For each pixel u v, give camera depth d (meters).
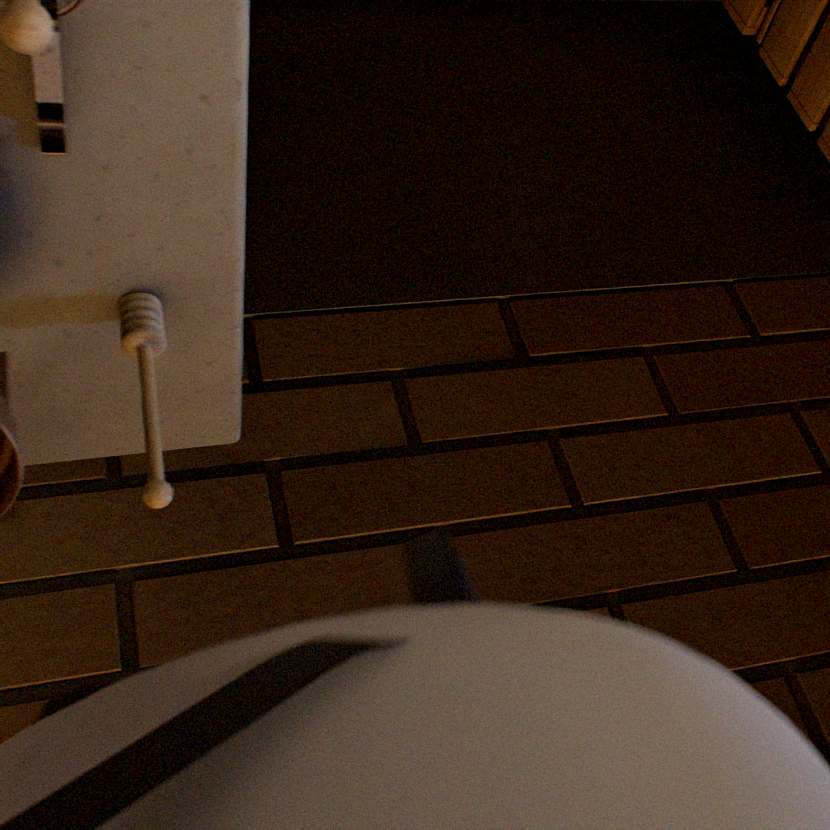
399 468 0.788
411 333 0.869
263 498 0.753
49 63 0.355
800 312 0.962
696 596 0.766
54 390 0.515
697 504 0.815
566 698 0.050
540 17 1.172
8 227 0.422
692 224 1.009
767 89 1.165
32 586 0.688
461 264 0.924
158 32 0.365
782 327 0.947
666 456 0.838
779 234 1.022
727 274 0.975
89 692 0.091
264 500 0.752
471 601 0.082
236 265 0.473
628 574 0.768
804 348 0.937
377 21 1.115
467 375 0.852
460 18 1.145
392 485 0.778
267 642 0.058
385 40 1.098
